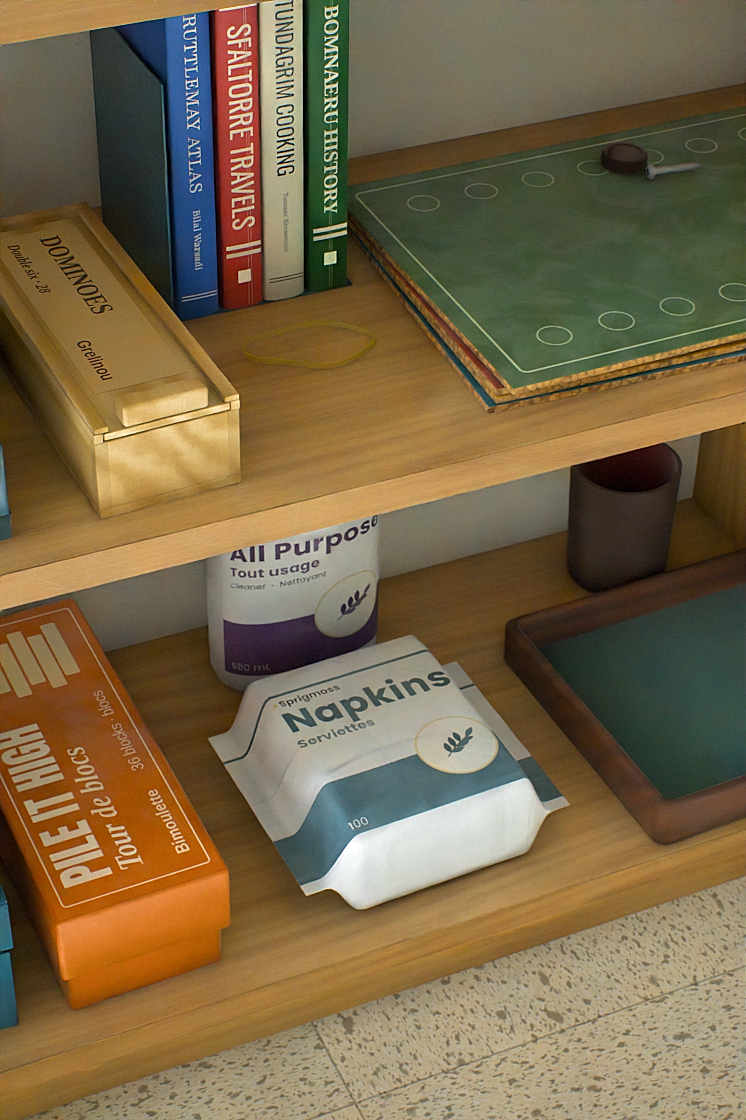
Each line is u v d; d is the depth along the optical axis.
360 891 1.168
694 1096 1.190
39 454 0.989
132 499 0.951
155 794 1.158
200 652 1.365
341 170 1.071
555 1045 1.217
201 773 1.276
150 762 1.178
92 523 0.947
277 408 1.022
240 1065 1.202
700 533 1.474
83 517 0.951
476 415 1.020
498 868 1.218
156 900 1.103
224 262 1.074
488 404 1.020
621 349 1.035
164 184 1.035
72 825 1.138
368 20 1.183
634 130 1.222
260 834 1.237
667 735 1.299
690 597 1.403
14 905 1.190
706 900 1.308
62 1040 1.115
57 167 1.155
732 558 1.402
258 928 1.179
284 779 1.213
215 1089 1.188
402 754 1.201
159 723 1.311
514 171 1.180
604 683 1.336
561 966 1.264
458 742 1.209
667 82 1.293
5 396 1.027
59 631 1.266
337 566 1.291
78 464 0.959
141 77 1.027
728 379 1.049
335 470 0.982
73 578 0.933
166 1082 1.192
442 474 0.988
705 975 1.260
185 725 1.310
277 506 0.959
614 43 1.260
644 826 1.238
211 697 1.331
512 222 1.134
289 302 1.100
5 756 1.180
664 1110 1.182
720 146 1.208
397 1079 1.196
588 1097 1.188
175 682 1.342
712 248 1.115
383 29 1.190
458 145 1.243
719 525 1.483
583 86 1.269
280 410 1.021
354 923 1.183
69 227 1.067
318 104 1.043
